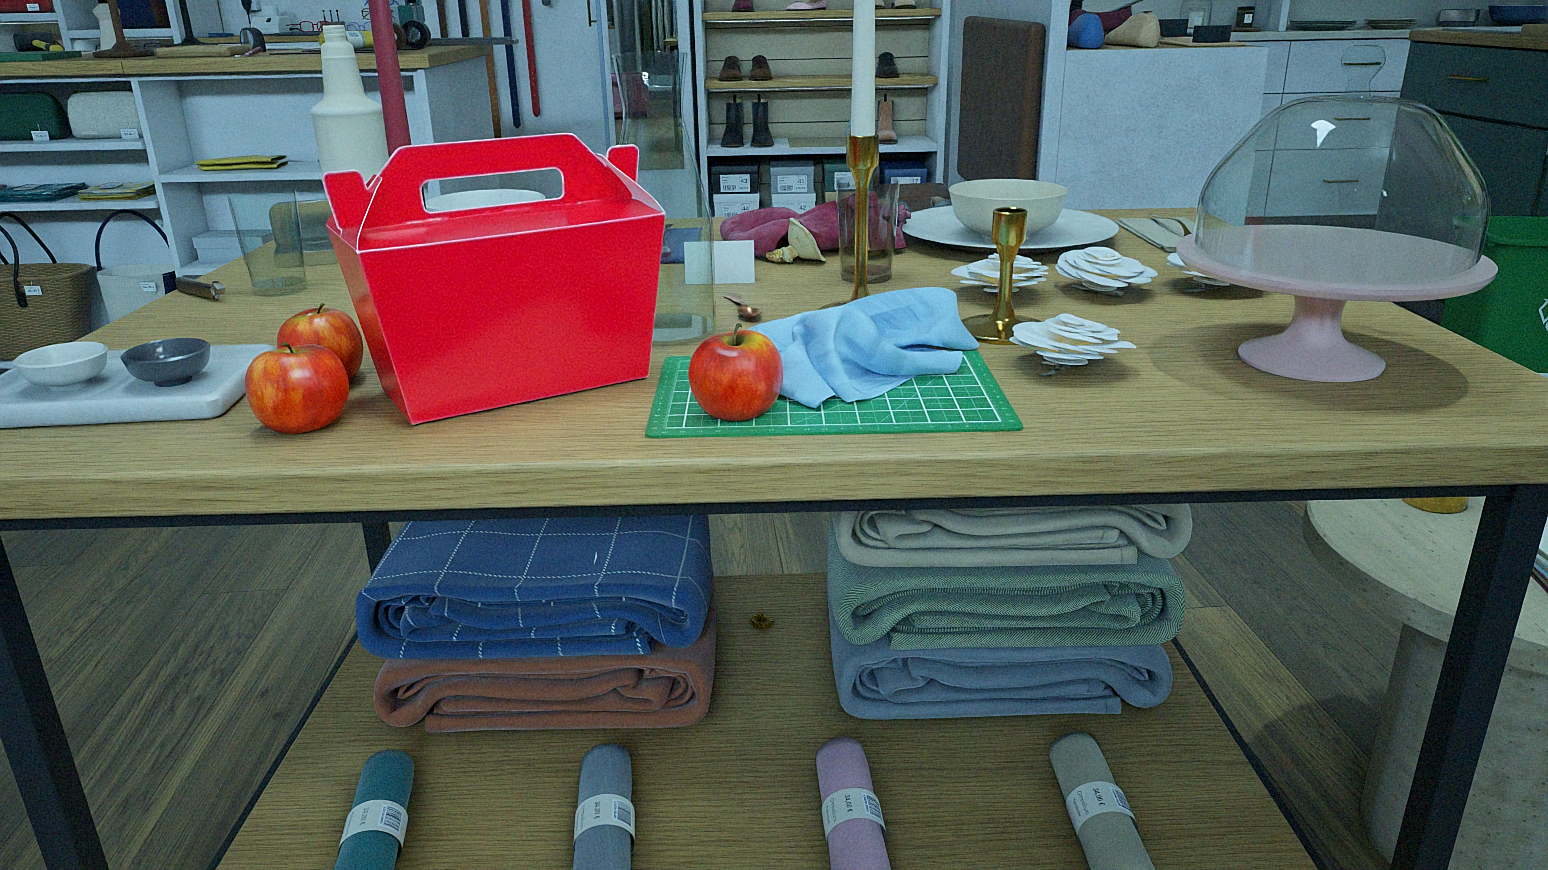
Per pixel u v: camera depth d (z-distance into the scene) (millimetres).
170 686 1792
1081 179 2521
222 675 1818
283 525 2336
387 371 799
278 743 1649
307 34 4497
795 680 1401
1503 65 3153
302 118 3105
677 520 1407
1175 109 2464
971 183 1374
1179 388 838
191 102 3083
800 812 1175
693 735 1300
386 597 1242
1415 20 4692
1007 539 1217
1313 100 4686
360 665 1450
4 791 1559
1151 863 1045
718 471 729
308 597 2052
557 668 1274
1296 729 1637
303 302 1126
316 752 1283
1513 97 3115
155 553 2227
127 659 1868
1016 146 2544
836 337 843
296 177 2952
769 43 4907
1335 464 734
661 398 832
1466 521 1290
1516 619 831
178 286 1171
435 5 4842
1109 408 801
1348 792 1507
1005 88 2643
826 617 1541
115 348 986
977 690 1303
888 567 1269
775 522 2308
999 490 737
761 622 1531
